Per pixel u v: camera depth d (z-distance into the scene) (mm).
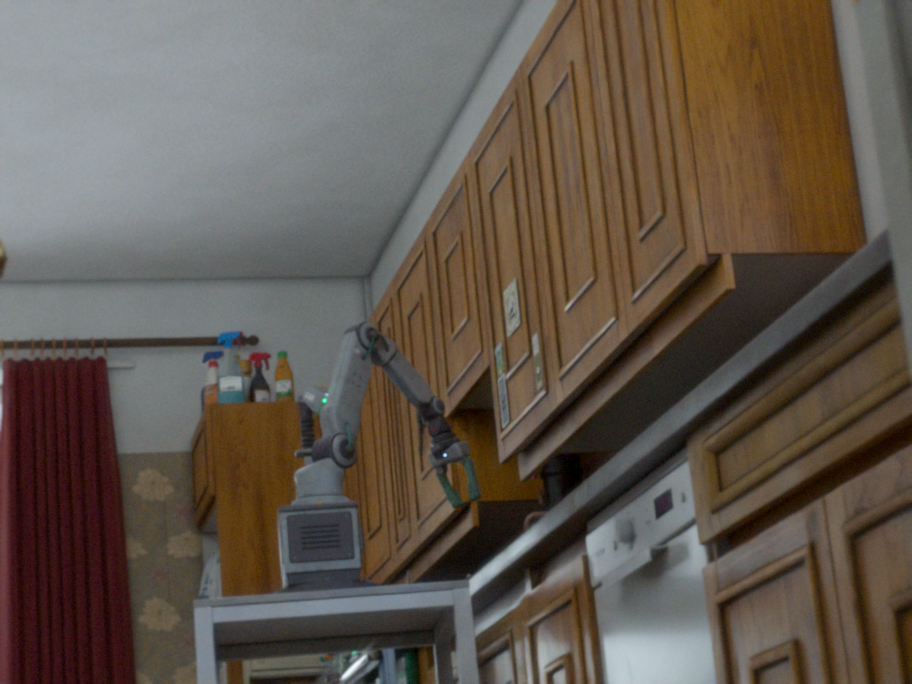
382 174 7740
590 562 3731
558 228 4855
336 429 4512
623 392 4937
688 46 4106
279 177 7677
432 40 6651
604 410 5087
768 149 4078
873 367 2568
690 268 4015
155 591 8300
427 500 6291
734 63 4118
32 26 6304
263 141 7332
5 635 7993
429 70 6873
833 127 4125
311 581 4309
